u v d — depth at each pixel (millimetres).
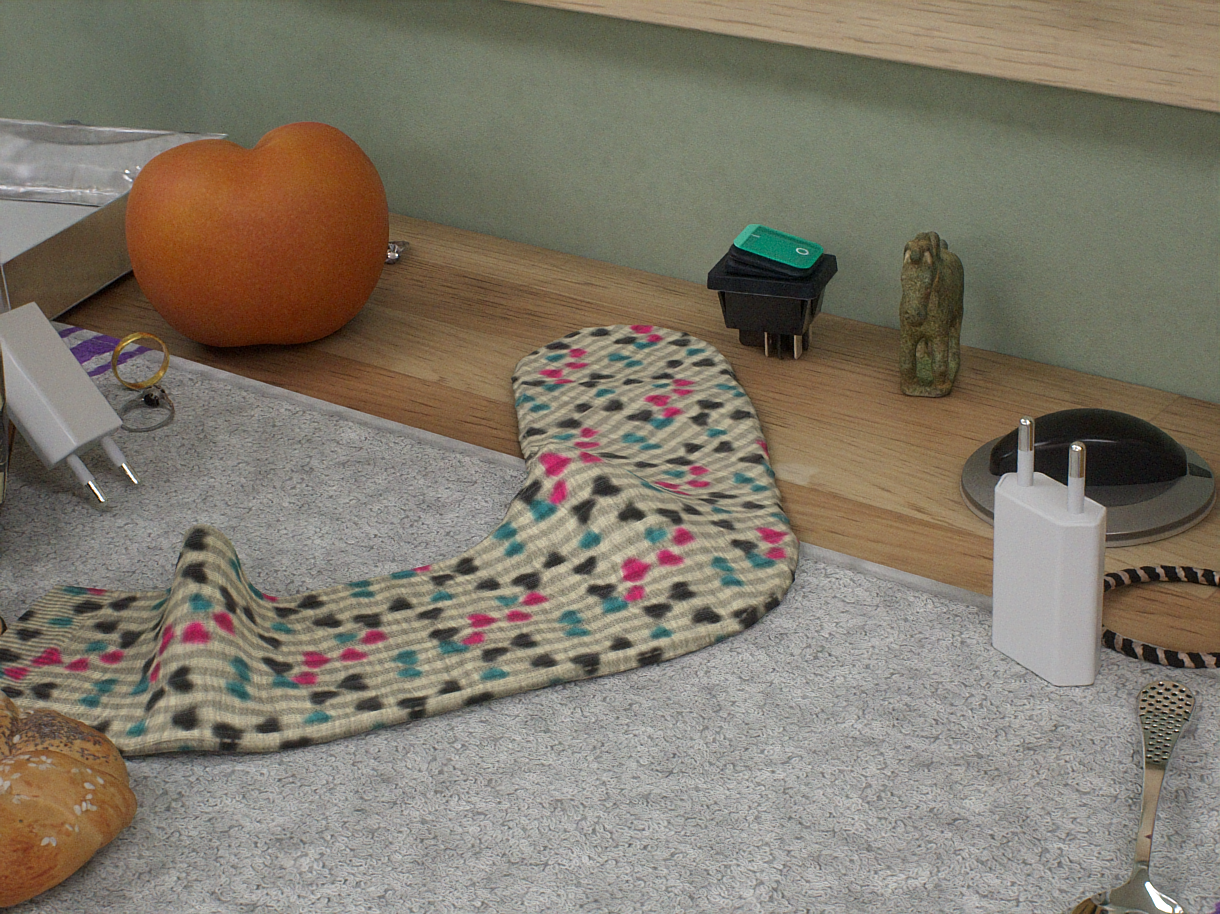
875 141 818
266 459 762
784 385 801
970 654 632
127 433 785
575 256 918
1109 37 730
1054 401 779
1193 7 709
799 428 771
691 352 818
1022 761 586
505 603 661
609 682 629
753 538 684
